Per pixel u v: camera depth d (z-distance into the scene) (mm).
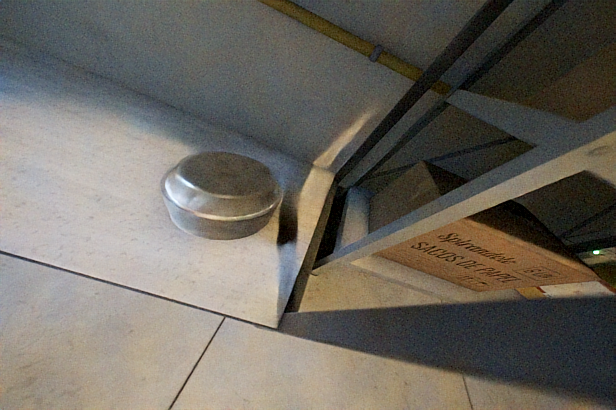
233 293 267
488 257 364
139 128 439
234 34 456
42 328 298
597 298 52
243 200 252
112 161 349
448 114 491
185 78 570
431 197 369
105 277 229
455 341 74
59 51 590
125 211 293
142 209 305
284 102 561
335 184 615
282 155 588
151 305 364
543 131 173
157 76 584
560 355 52
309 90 519
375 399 387
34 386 260
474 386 478
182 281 255
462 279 464
